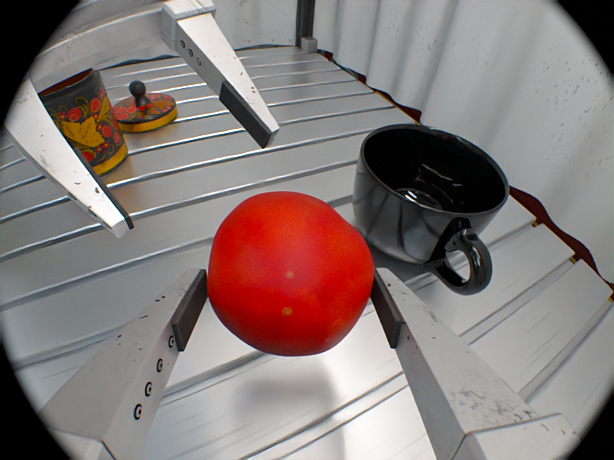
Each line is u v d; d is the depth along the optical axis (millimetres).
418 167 285
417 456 163
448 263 225
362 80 843
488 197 230
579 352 214
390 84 500
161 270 232
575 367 205
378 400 194
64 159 85
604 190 261
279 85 491
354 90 505
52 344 181
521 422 52
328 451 162
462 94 382
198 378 185
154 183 300
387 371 197
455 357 72
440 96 400
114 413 52
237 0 542
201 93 449
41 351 176
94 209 86
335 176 335
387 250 234
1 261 223
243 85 125
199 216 275
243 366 201
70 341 185
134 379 61
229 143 360
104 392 56
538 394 190
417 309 91
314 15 605
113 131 293
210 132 373
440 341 78
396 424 174
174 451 153
